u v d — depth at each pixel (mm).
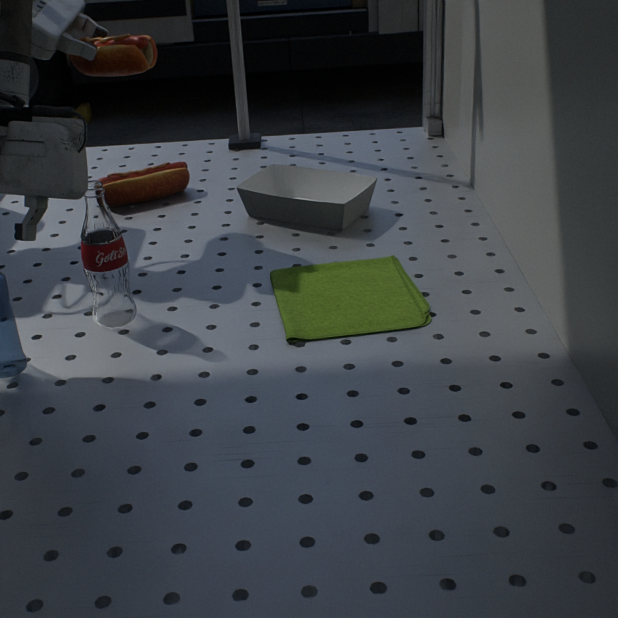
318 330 952
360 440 778
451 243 1146
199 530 687
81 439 805
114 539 683
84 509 717
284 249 1161
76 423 828
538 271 980
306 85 5510
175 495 726
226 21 4699
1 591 641
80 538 687
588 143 786
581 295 831
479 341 919
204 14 4751
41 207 857
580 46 792
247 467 767
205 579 640
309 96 5260
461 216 1226
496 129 1145
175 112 5116
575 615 590
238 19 1476
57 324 1009
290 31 4729
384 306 991
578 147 815
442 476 727
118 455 780
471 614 596
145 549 671
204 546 670
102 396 868
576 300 848
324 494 716
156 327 989
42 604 633
